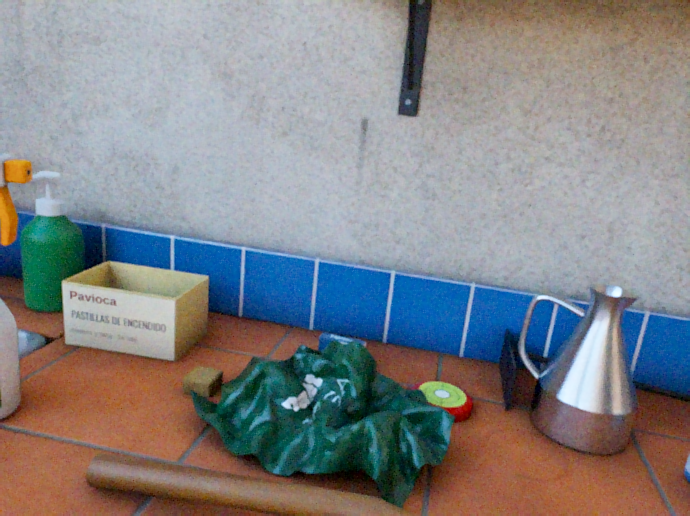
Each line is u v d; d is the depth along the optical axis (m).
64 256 0.664
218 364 0.596
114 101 0.692
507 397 0.567
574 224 0.629
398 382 0.602
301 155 0.666
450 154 0.633
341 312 0.696
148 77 0.675
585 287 0.645
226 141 0.678
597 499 0.451
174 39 0.657
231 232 0.710
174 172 0.702
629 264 0.629
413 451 0.429
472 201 0.643
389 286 0.675
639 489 0.470
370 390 0.540
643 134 0.591
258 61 0.645
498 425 0.541
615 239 0.625
